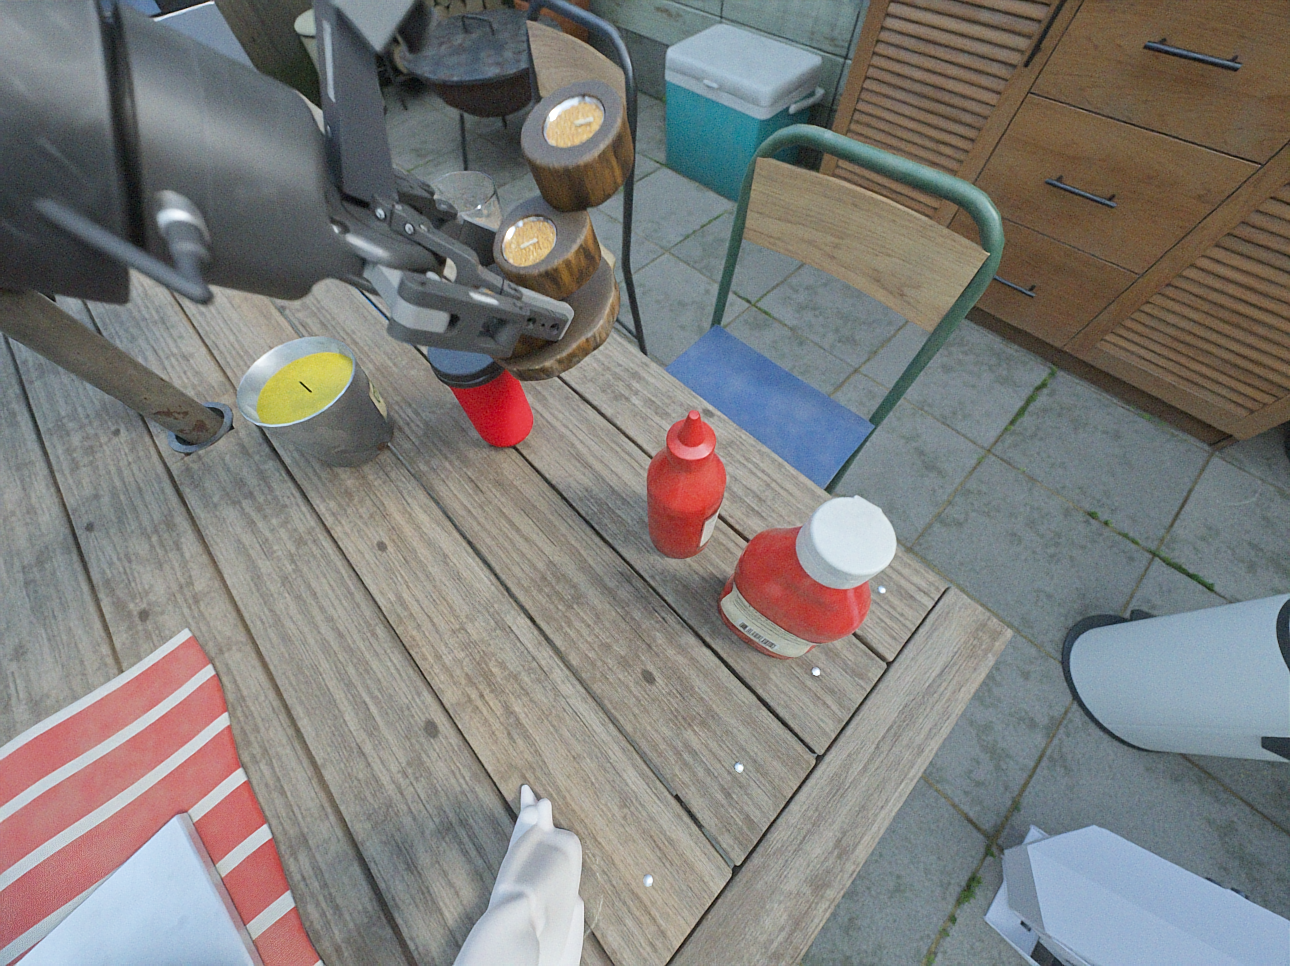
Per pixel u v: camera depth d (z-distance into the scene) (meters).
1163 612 1.072
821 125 1.857
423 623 0.398
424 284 0.166
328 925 0.306
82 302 0.626
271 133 0.141
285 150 0.144
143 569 0.433
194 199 0.134
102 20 0.107
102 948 0.295
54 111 0.104
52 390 0.548
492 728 0.357
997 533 1.180
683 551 0.391
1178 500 1.201
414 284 0.162
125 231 0.122
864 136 1.398
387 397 0.520
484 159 2.143
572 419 0.494
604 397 0.506
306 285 0.170
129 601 0.419
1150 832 0.884
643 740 0.348
